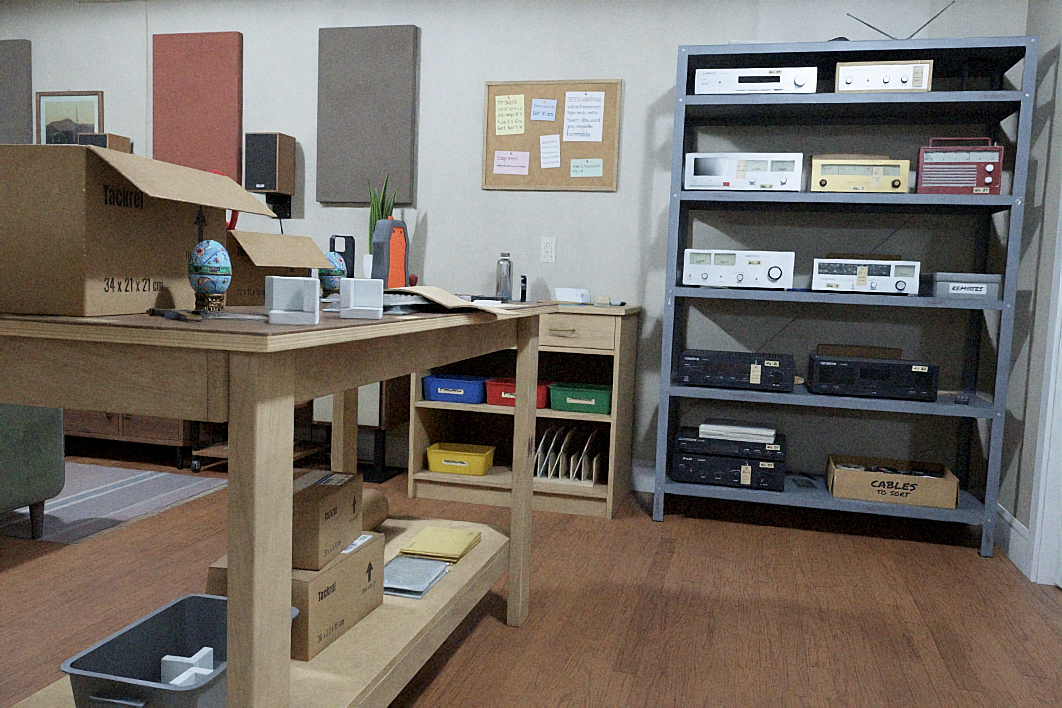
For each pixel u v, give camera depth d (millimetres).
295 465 4058
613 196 3764
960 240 3429
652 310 3761
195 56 4176
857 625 2397
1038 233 3012
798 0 3510
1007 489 3180
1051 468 2764
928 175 3122
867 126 3482
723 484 3365
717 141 3634
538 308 2110
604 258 3796
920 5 3398
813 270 3351
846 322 3562
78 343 1038
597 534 3152
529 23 3796
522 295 3394
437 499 3550
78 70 4404
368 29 3940
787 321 3621
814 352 3604
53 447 2814
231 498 1014
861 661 2167
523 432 2245
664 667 2090
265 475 1024
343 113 4004
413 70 3907
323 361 1226
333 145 4030
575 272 3834
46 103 4457
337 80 3999
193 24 4216
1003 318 2985
